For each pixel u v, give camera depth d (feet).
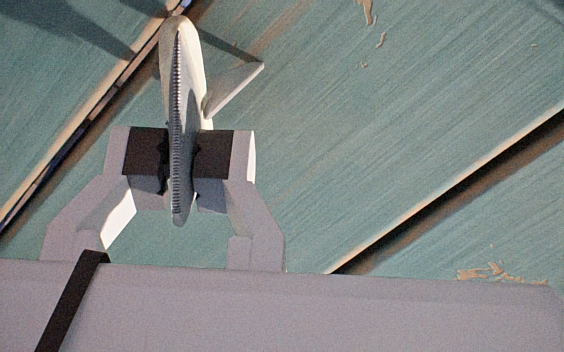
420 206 1.044
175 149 0.826
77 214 0.826
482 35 0.882
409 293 0.750
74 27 1.011
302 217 1.103
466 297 0.747
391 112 0.969
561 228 1.007
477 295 0.748
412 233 1.076
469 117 0.946
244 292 0.753
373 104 0.969
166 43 0.890
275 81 0.984
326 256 1.135
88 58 1.034
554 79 0.892
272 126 1.025
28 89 1.090
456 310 0.740
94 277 0.765
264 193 1.094
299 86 0.980
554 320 0.733
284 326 0.737
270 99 1.002
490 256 1.061
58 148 1.146
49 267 0.772
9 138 1.153
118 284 0.760
